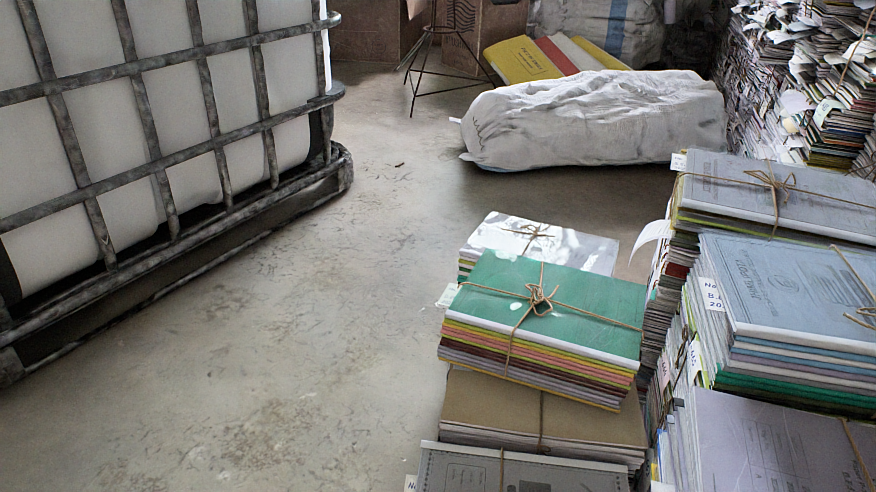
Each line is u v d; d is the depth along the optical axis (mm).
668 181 1927
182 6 1126
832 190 867
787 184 860
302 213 1629
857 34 1008
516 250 1135
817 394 575
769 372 572
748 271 650
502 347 859
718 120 1930
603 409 845
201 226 1336
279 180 1620
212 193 1384
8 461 896
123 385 1050
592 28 2975
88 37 986
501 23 2946
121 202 1142
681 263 880
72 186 1043
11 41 883
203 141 1281
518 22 3017
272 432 970
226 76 1275
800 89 1393
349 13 3090
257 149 1427
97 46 1005
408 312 1268
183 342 1158
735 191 859
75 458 907
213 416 995
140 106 1098
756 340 558
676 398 558
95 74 986
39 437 939
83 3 961
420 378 1093
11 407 992
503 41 2881
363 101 2586
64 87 946
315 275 1381
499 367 882
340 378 1087
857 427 516
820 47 1234
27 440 933
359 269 1410
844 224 784
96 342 1148
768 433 508
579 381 835
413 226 1604
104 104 1049
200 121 1251
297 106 1505
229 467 906
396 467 918
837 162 1118
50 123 975
